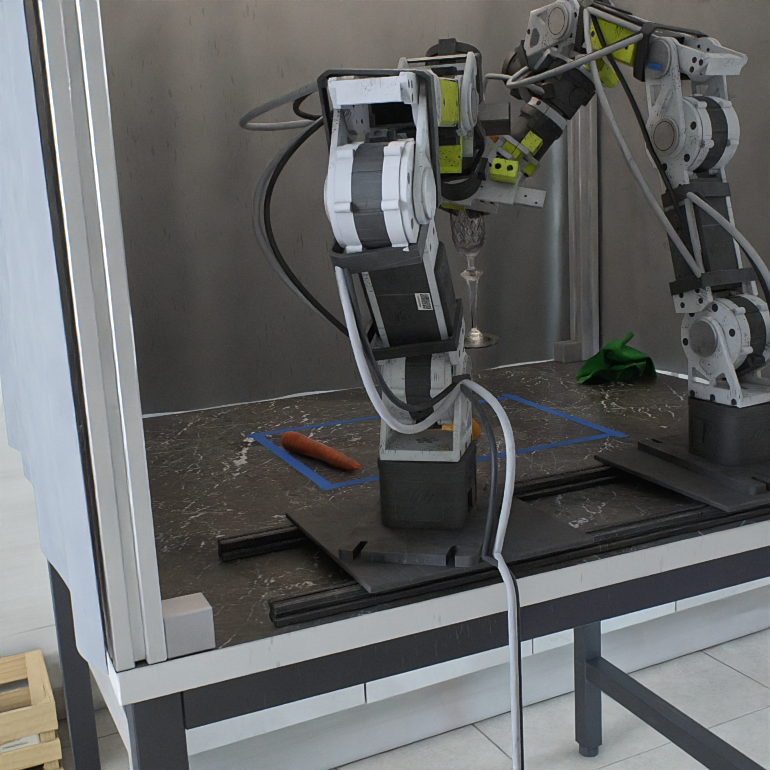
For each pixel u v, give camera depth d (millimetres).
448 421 969
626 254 1861
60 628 1598
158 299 1644
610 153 1858
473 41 1782
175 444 1468
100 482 755
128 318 744
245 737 1921
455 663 2110
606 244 1900
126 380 750
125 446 759
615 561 966
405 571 886
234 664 824
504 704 2268
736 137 1119
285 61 1664
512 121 1845
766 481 1048
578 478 1160
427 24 1753
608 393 1645
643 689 1915
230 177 1652
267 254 946
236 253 1676
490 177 1169
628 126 1805
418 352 924
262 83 1643
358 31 1696
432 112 804
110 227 728
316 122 963
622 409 1534
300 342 1761
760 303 1116
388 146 788
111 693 2000
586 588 957
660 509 1086
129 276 1622
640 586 997
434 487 948
